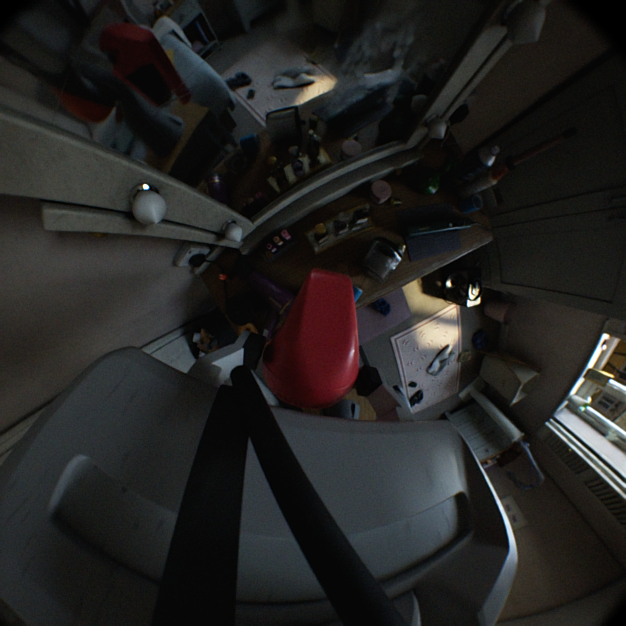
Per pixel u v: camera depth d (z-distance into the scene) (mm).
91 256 113
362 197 318
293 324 75
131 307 335
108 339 328
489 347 1033
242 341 76
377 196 281
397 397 73
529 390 503
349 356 74
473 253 667
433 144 179
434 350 1199
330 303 76
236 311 405
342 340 74
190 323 1159
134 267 229
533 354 515
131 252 189
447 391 1372
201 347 1057
